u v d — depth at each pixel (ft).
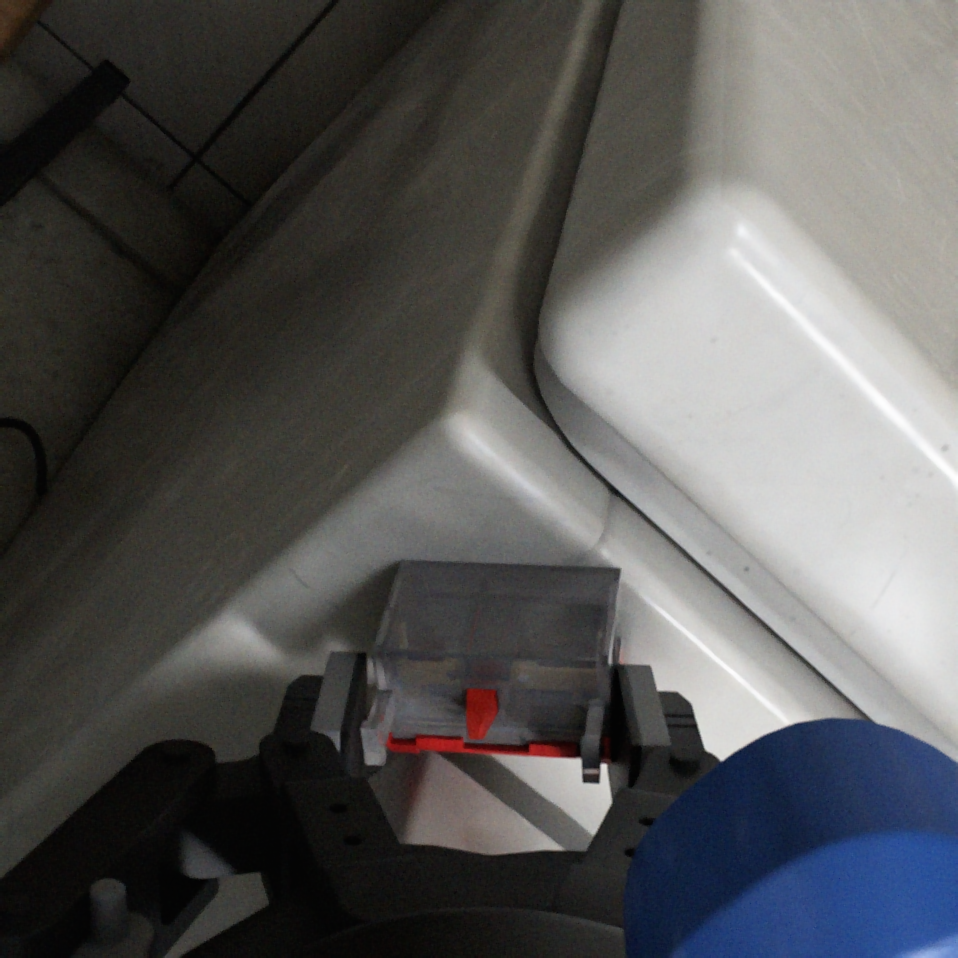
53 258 3.434
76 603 1.519
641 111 0.994
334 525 0.921
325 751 0.755
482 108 1.616
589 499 0.909
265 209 3.252
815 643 0.971
